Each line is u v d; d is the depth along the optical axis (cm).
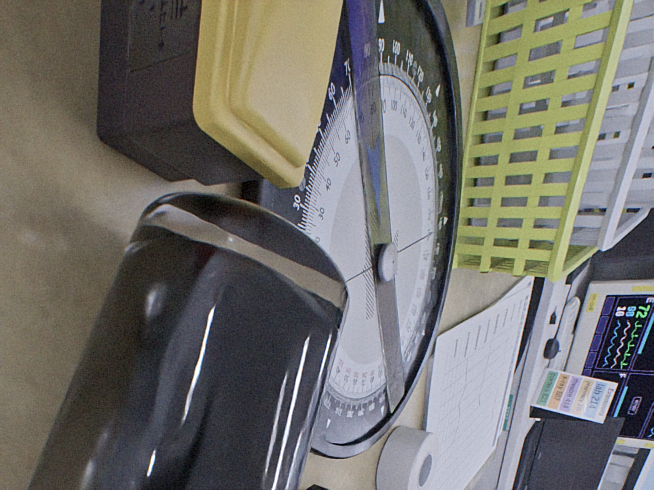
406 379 29.8
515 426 147.5
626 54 27.3
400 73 19.5
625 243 143.1
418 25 19.6
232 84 8.5
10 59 9.4
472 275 36.0
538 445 184.0
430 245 26.9
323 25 9.2
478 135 28.4
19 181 10.1
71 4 10.0
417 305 27.9
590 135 24.0
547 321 130.6
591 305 157.0
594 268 179.1
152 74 9.5
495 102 26.2
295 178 10.7
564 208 25.9
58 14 9.9
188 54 8.9
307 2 8.7
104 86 10.7
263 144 9.7
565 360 169.1
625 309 153.2
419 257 26.2
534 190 26.6
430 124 22.8
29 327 11.1
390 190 21.6
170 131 9.7
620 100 24.3
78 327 12.0
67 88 10.4
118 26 10.2
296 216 16.8
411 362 29.7
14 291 10.6
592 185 30.7
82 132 10.8
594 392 145.4
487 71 26.8
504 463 155.9
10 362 11.0
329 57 9.6
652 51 26.6
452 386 38.6
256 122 9.1
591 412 143.5
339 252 19.7
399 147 21.1
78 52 10.4
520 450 163.0
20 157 10.0
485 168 27.7
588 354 164.7
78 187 11.1
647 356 157.0
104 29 10.5
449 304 33.8
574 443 179.0
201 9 8.6
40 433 12.0
